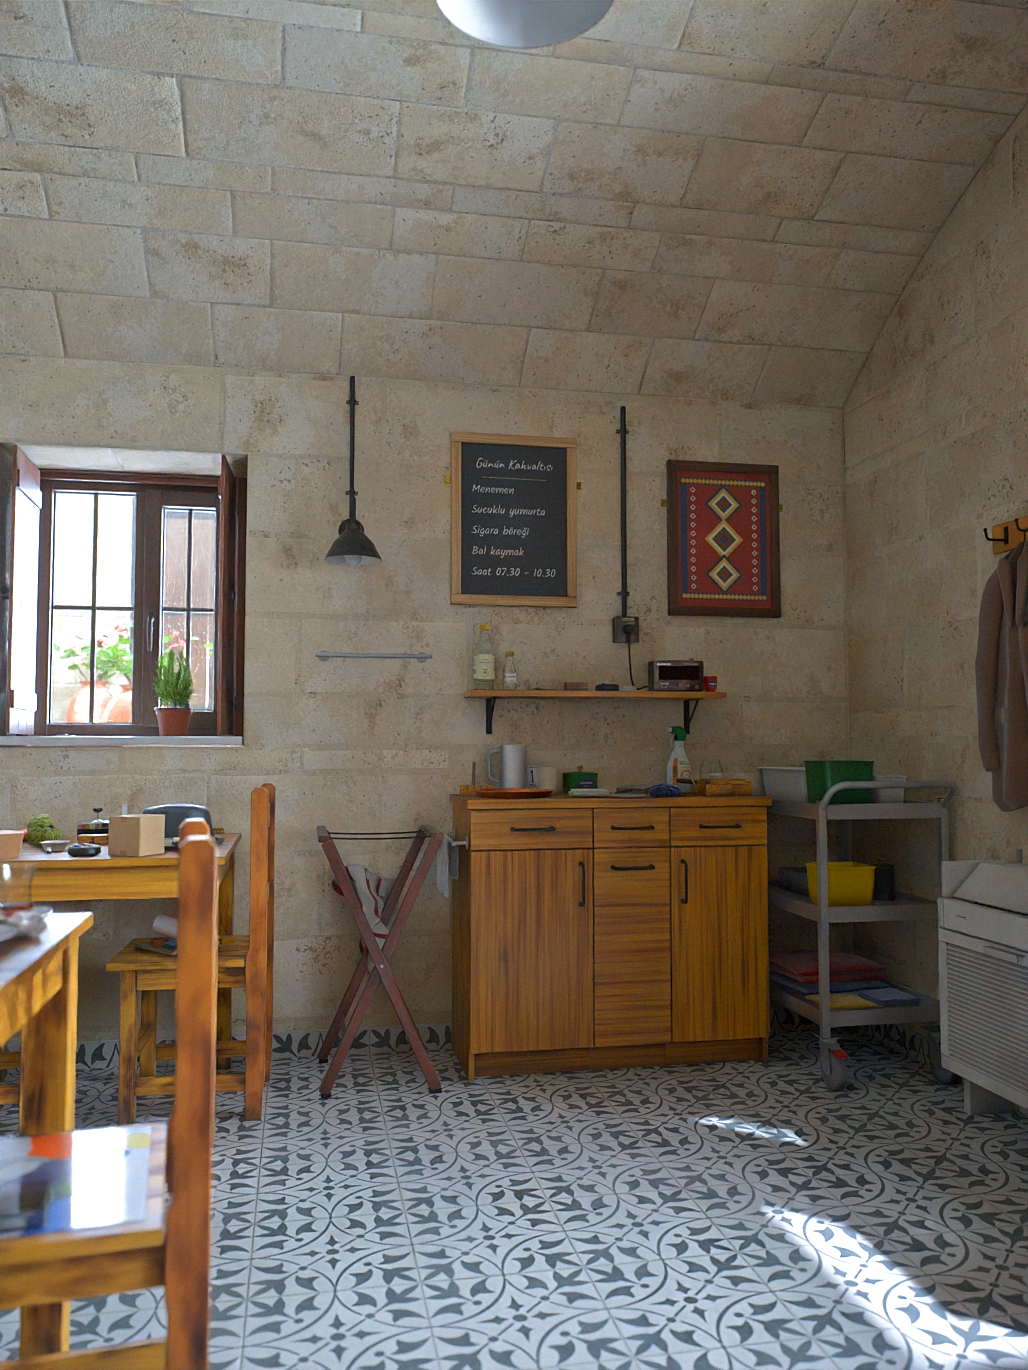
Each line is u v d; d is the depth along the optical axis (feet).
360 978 11.850
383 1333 6.332
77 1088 10.869
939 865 11.202
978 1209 8.021
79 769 11.725
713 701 13.173
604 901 11.381
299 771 12.175
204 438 12.179
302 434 12.387
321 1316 6.521
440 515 12.648
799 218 11.372
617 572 13.026
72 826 11.675
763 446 13.487
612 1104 10.374
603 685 12.460
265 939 10.030
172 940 10.619
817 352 12.981
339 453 12.457
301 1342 6.237
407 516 12.572
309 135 10.064
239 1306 6.638
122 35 9.061
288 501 12.319
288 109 9.808
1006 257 10.551
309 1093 10.708
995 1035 9.522
